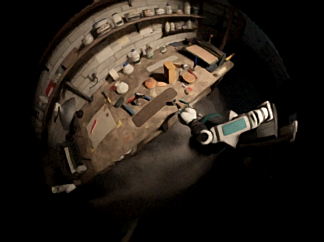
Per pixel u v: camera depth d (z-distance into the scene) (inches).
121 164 50.56
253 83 56.11
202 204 36.36
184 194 41.22
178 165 47.45
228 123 11.30
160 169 47.84
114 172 49.23
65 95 16.18
